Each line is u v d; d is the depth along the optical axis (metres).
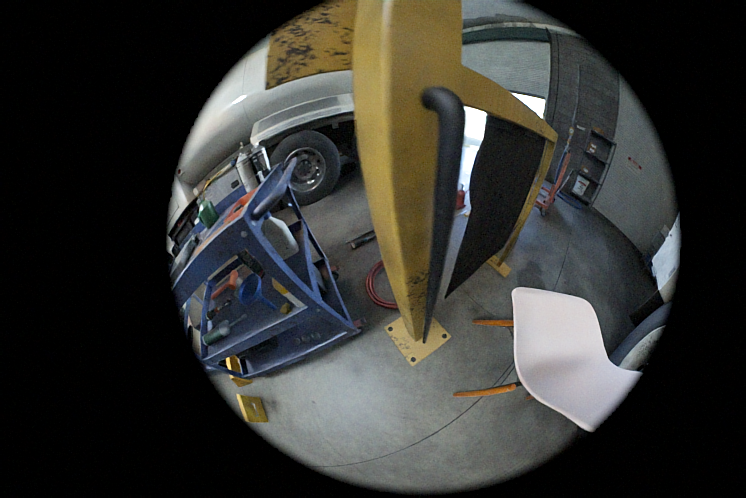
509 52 1.443
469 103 0.118
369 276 1.009
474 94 0.113
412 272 0.224
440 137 0.091
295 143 1.180
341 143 2.060
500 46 1.432
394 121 0.086
